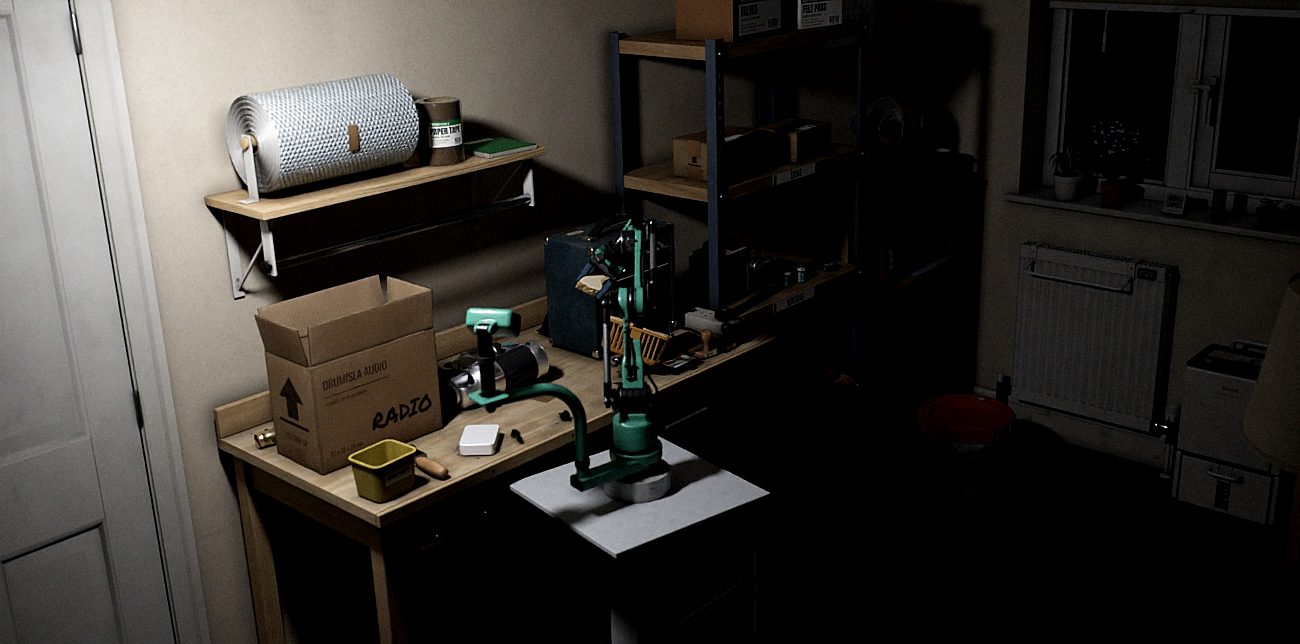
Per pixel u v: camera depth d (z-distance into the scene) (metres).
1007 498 4.446
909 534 4.227
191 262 2.799
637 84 3.739
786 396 4.061
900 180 4.490
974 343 5.037
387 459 2.656
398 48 3.095
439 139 2.990
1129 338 4.497
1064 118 4.763
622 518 2.611
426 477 2.673
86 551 2.751
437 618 2.737
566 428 2.890
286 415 2.738
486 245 3.424
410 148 2.908
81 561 2.747
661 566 2.768
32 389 2.598
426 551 2.666
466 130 3.299
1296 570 3.909
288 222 2.961
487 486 2.772
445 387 3.001
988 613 3.763
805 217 4.262
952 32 4.766
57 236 2.573
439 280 3.326
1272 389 1.886
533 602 3.445
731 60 4.036
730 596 3.550
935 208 4.821
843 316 4.258
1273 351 1.901
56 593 2.719
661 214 3.927
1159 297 4.393
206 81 2.746
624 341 2.661
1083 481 4.550
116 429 2.744
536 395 2.489
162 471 2.830
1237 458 4.155
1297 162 4.262
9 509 2.606
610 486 2.687
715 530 3.592
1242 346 4.335
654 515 2.619
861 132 3.930
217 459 2.940
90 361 2.673
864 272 4.354
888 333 4.798
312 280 3.039
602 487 2.748
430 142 2.994
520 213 3.493
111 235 2.654
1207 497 4.252
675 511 2.633
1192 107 4.425
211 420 2.910
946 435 4.389
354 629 3.337
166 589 2.912
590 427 2.929
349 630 3.325
